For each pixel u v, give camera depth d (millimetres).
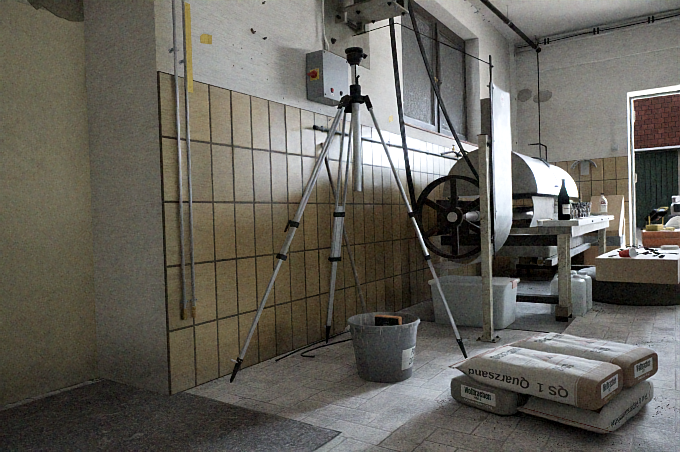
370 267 3835
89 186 2608
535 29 6814
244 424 1957
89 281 2600
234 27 2702
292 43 3113
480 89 6152
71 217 2528
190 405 2178
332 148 3435
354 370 2611
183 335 2371
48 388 2422
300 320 3111
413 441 1770
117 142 2471
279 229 2960
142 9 2331
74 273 2536
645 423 1858
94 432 1926
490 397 1980
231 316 2632
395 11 3397
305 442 1783
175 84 2330
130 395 2329
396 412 2036
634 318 3638
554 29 6836
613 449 1665
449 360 2737
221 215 2583
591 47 6805
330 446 1751
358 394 2256
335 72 3264
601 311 3925
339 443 1772
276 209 2941
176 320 2341
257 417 2023
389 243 4098
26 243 2351
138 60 2360
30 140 2373
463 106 6120
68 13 2528
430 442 1758
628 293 4114
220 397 2273
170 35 2355
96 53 2545
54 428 1976
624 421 1808
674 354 2717
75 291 2539
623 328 3344
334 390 2318
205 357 2480
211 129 2537
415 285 4493
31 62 2382
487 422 1911
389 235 4099
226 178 2617
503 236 3410
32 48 2387
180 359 2355
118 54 2444
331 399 2204
